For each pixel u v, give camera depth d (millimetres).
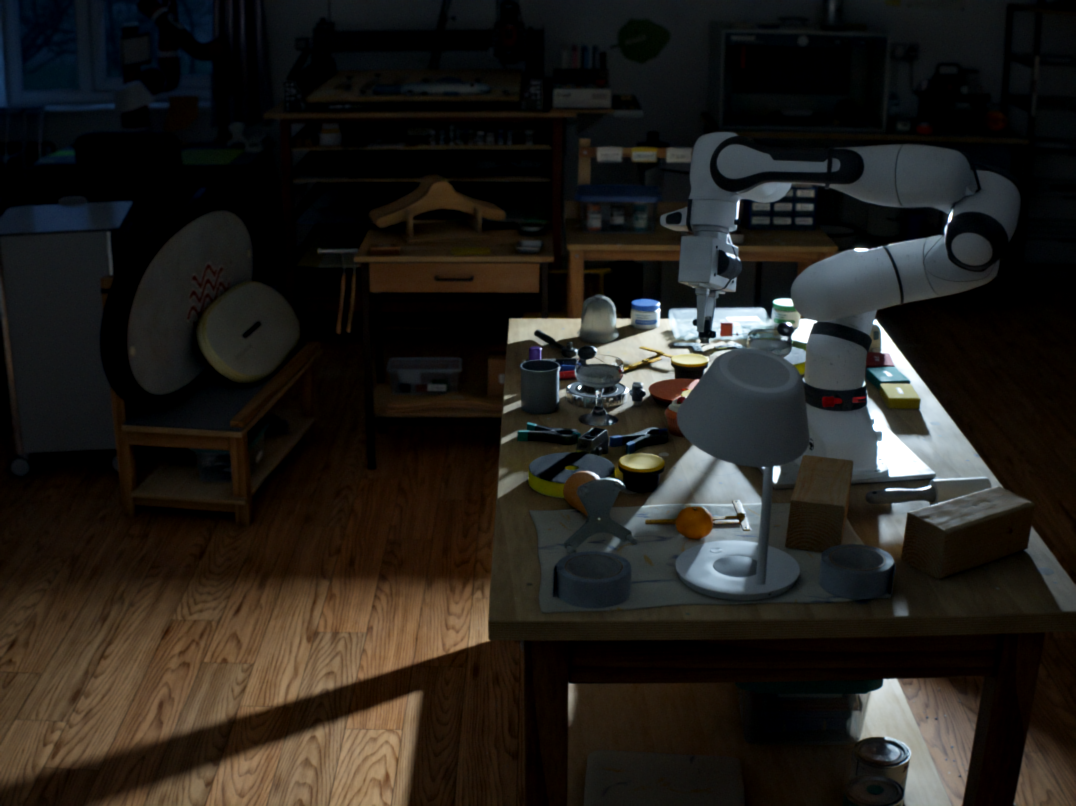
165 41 6892
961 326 6602
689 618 2137
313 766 3216
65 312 4661
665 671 2243
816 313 2566
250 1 6941
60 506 4591
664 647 2229
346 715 3430
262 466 4690
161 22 6666
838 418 2656
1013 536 2315
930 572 2262
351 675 3613
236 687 3543
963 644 2233
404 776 3186
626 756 2767
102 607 3932
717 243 2558
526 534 2420
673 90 7164
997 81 7144
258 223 6614
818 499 2335
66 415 4775
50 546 4300
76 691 3496
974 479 2513
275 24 7040
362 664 3667
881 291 2547
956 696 3501
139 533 4406
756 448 2103
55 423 4778
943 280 2481
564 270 5434
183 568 4179
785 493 2586
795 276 5721
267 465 4699
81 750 3242
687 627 2136
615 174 7304
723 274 2570
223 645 3746
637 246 4666
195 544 4338
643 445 2801
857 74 6924
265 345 4857
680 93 7169
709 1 7017
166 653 3696
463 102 5902
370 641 3784
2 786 3083
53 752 3228
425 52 7094
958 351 6234
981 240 2331
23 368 4699
